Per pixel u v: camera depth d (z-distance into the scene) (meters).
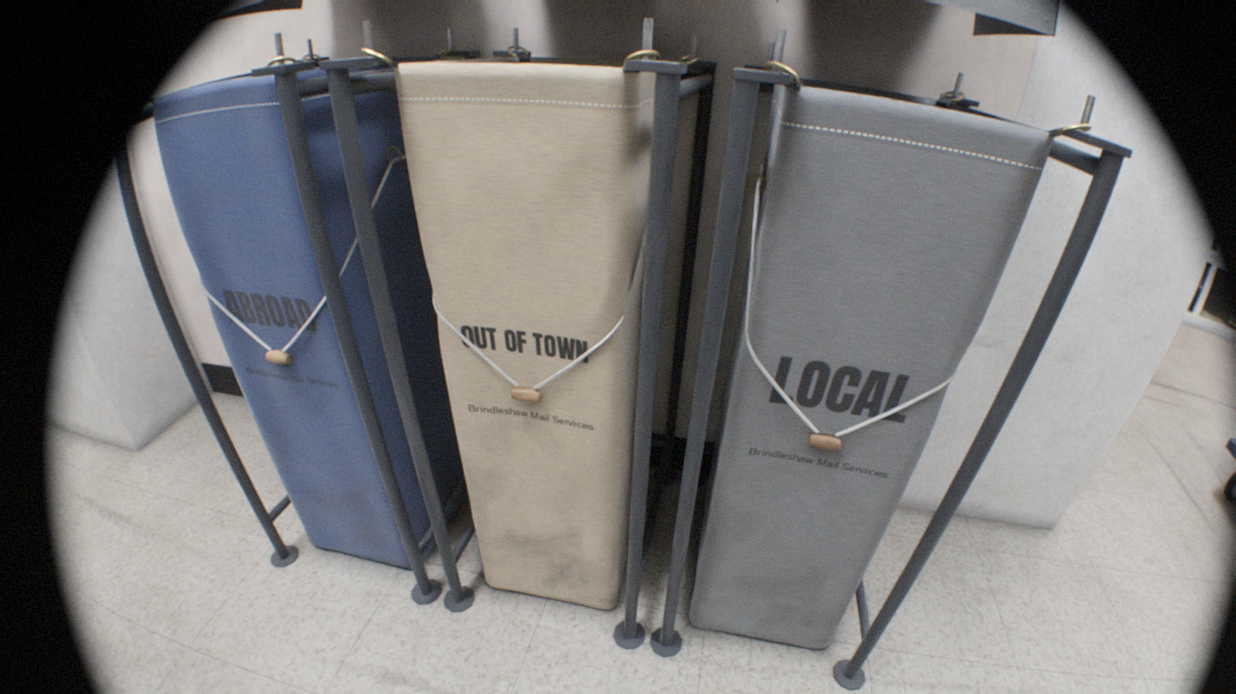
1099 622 1.004
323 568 1.010
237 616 0.904
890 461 0.668
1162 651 0.940
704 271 1.006
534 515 0.857
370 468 0.859
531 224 0.572
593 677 0.880
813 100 0.448
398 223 0.793
